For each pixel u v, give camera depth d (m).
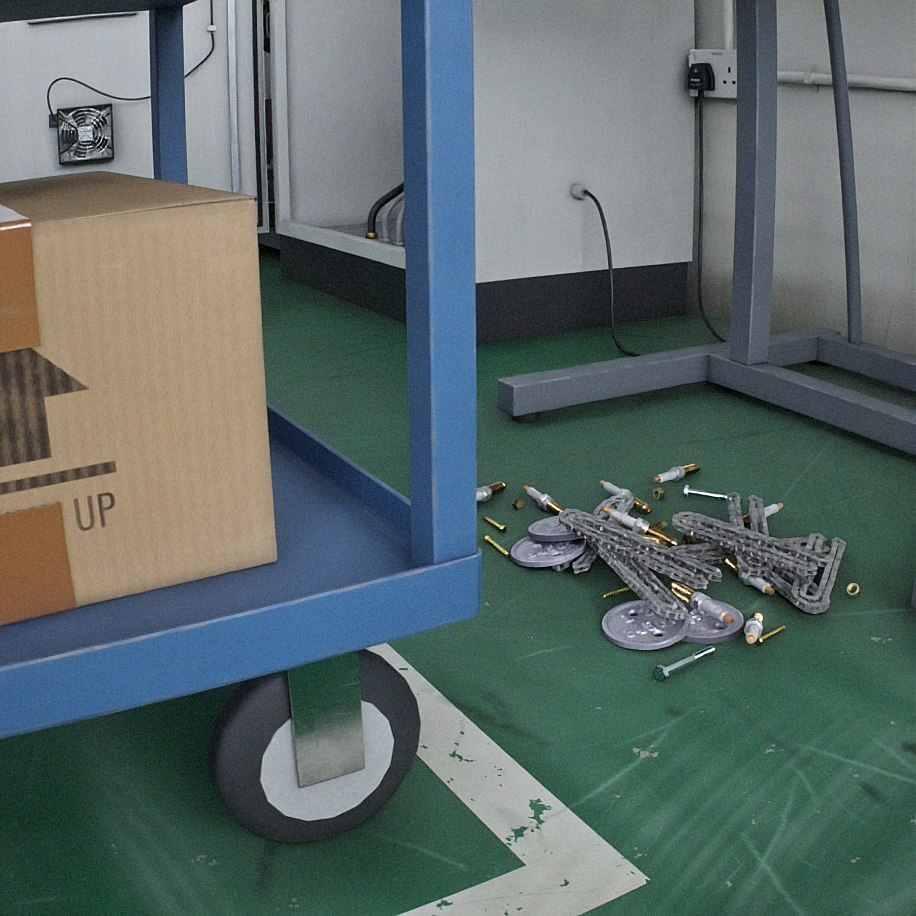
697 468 1.139
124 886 0.538
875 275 1.550
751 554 0.882
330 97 2.297
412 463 0.522
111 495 0.518
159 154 0.850
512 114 1.629
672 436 1.263
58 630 0.502
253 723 0.532
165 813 0.604
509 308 1.731
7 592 0.500
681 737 0.675
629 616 0.827
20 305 0.467
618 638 0.794
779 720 0.686
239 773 0.535
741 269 1.350
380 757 0.576
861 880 0.524
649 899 0.528
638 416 1.340
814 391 1.274
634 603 0.842
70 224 0.471
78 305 0.484
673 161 1.814
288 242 2.293
